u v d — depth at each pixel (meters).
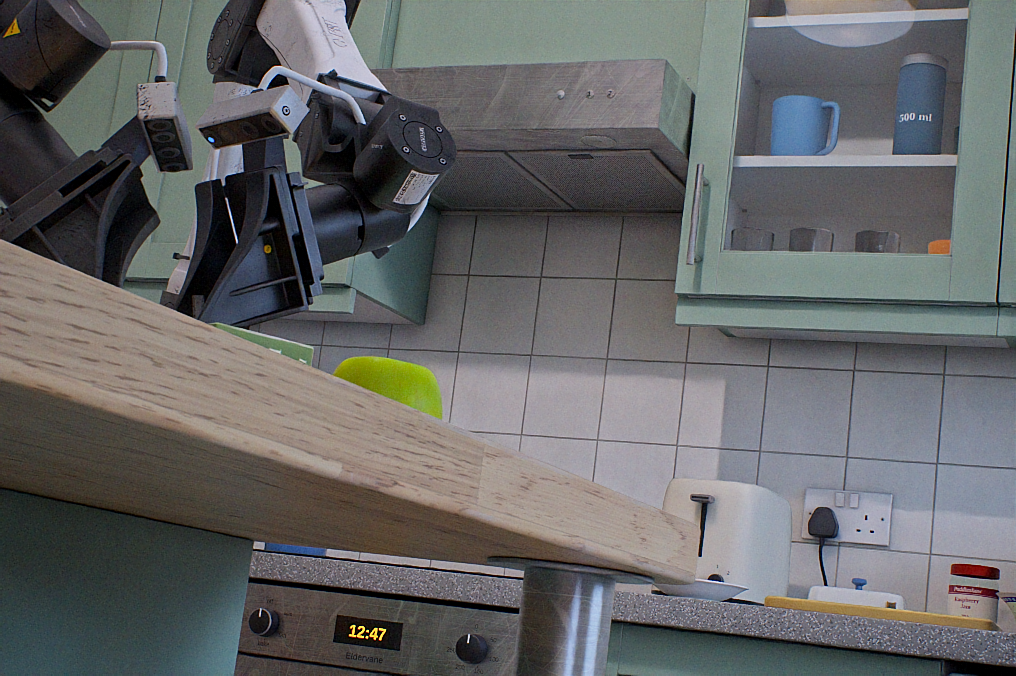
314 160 1.225
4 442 0.672
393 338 3.158
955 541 2.660
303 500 0.780
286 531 1.068
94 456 0.684
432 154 1.161
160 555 1.126
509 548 0.947
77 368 0.499
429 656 2.311
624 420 2.933
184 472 0.706
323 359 3.210
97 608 1.066
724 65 2.665
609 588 1.048
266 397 0.596
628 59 2.788
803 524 2.755
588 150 2.676
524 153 2.722
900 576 2.683
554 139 2.645
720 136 2.640
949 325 2.450
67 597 1.038
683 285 2.609
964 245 2.445
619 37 2.804
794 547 2.762
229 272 1.103
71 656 1.044
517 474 0.807
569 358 3.003
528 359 3.035
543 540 0.849
